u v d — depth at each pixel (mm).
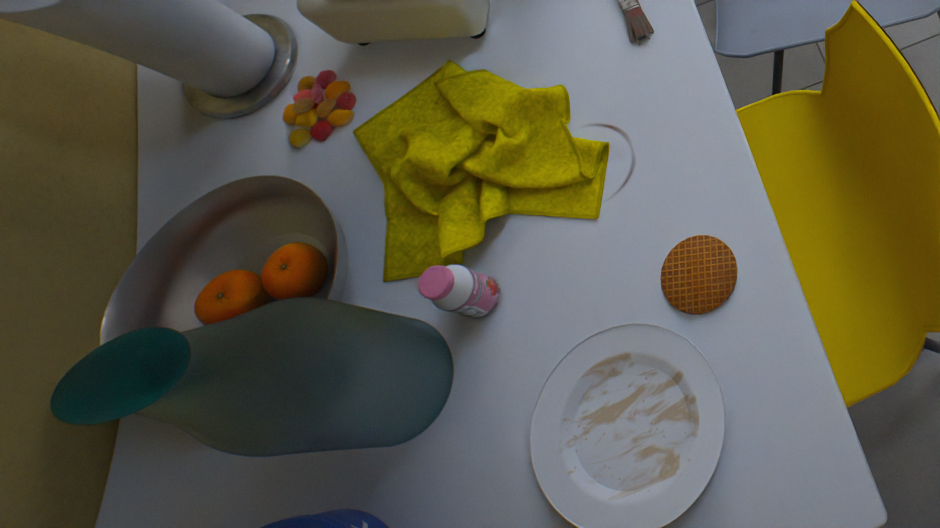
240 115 970
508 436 810
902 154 1023
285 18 1031
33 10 770
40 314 816
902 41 1797
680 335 826
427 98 970
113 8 802
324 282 871
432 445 808
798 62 1786
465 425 815
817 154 1213
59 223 857
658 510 762
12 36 904
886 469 1440
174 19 854
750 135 1226
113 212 907
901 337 1083
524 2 1024
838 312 1122
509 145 896
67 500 794
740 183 911
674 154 929
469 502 785
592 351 826
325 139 954
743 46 1280
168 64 882
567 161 922
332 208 919
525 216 906
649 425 804
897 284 1112
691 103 955
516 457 801
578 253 886
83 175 896
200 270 874
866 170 1165
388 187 917
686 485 771
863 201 1172
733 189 908
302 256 850
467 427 814
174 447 821
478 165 892
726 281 858
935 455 1446
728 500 777
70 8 780
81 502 801
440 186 915
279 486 799
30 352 802
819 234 1175
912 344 1070
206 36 892
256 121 970
